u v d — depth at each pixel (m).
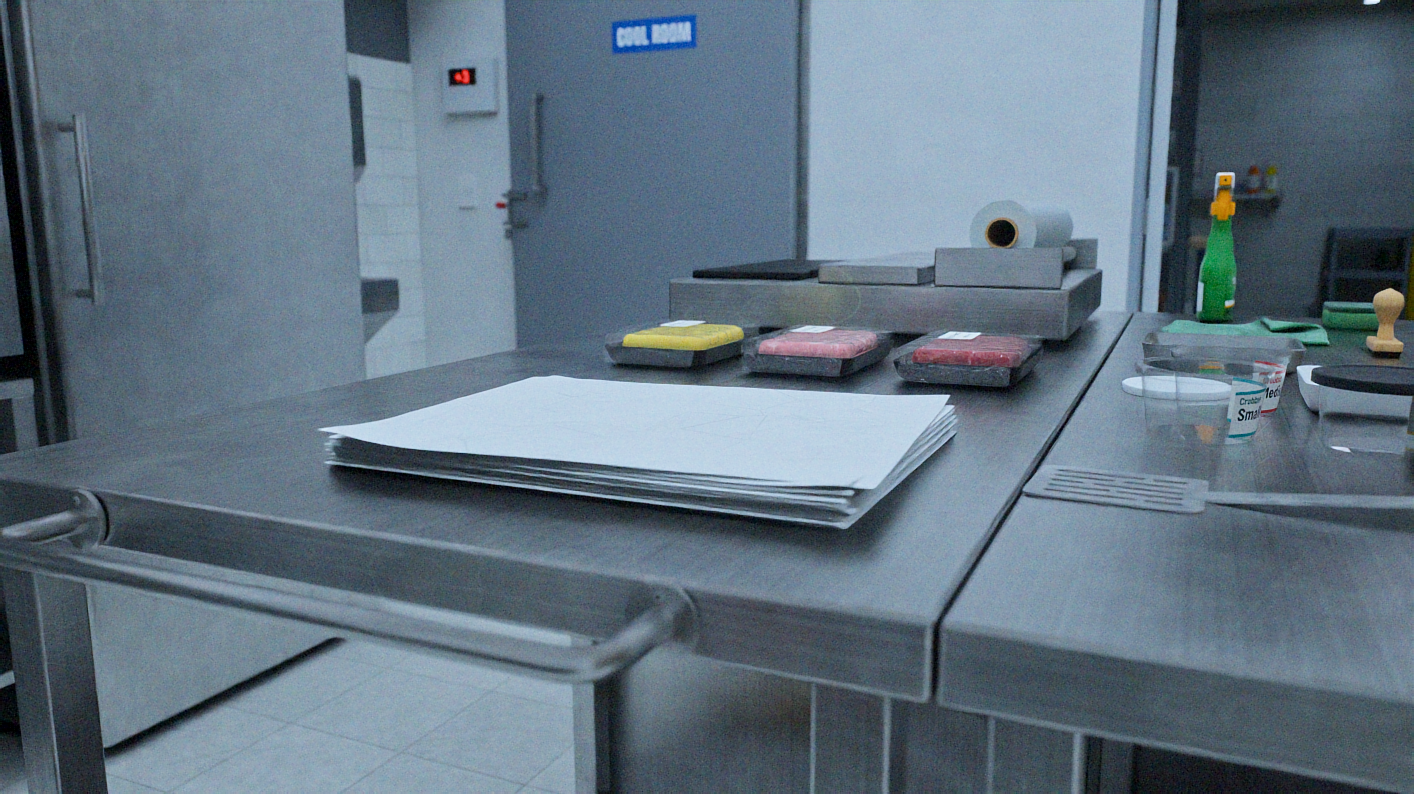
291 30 2.360
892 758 0.489
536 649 0.456
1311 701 0.393
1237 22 8.867
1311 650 0.418
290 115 2.373
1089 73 2.863
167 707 2.181
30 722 0.764
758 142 3.212
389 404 0.967
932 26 3.017
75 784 0.774
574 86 3.448
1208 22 8.956
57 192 1.902
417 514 0.614
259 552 0.619
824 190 3.225
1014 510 0.616
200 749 2.142
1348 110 8.633
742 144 3.235
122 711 2.087
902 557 0.533
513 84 3.545
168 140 2.098
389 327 3.780
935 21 3.011
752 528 0.583
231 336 2.266
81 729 0.775
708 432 0.726
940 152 3.062
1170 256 3.959
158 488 0.676
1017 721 0.453
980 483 0.676
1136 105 2.827
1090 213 2.917
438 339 3.939
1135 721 0.422
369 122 3.624
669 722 1.479
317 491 0.666
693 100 3.280
